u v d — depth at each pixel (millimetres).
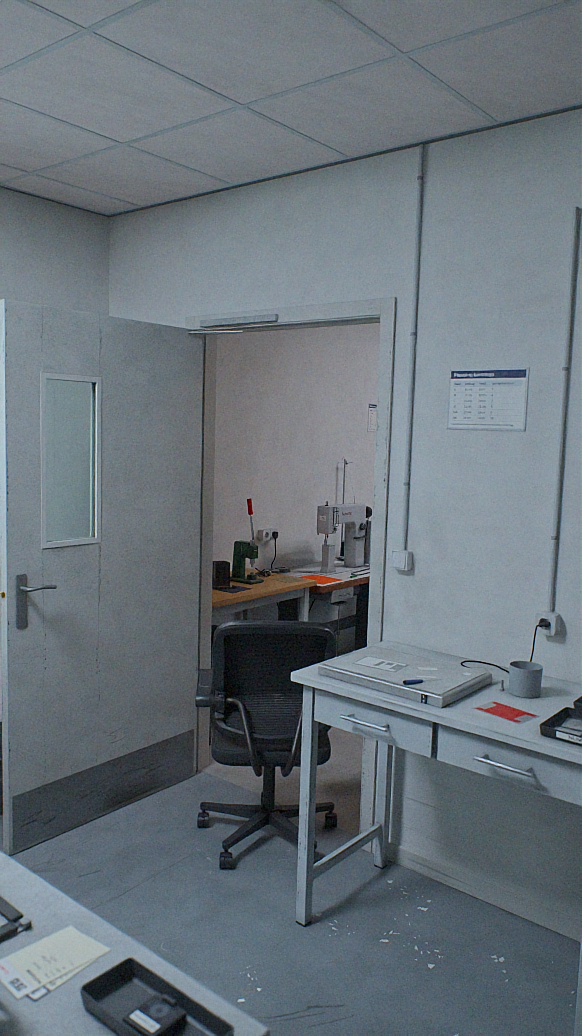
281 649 3022
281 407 5141
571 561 2607
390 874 3032
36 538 3034
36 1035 1115
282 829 3187
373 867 3077
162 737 3642
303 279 3235
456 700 2389
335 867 3069
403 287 2942
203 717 3906
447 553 2896
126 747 3479
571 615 2619
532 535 2686
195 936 2628
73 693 3233
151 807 3506
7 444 2904
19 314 2894
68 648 3194
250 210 3391
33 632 3061
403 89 2394
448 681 2456
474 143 2729
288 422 5209
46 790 3173
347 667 2570
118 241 3953
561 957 2578
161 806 3518
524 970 2510
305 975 2456
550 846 2716
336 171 3098
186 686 3732
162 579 3554
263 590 4325
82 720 3281
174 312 3730
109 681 3372
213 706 3054
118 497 3320
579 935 2658
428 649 2947
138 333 3323
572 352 2562
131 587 3419
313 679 2559
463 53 2155
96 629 3294
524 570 2712
